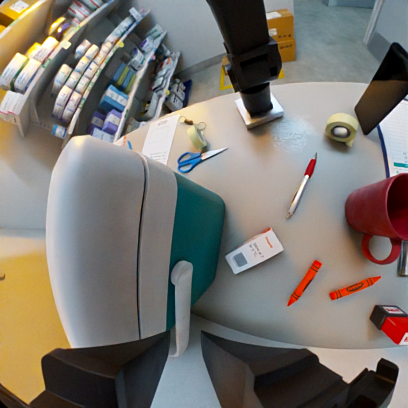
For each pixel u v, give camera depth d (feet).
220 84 4.491
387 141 0.405
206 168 0.970
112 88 2.277
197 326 0.755
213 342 0.171
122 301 0.227
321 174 0.623
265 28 0.246
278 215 0.719
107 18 1.823
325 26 2.344
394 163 0.387
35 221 1.771
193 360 0.479
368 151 0.483
